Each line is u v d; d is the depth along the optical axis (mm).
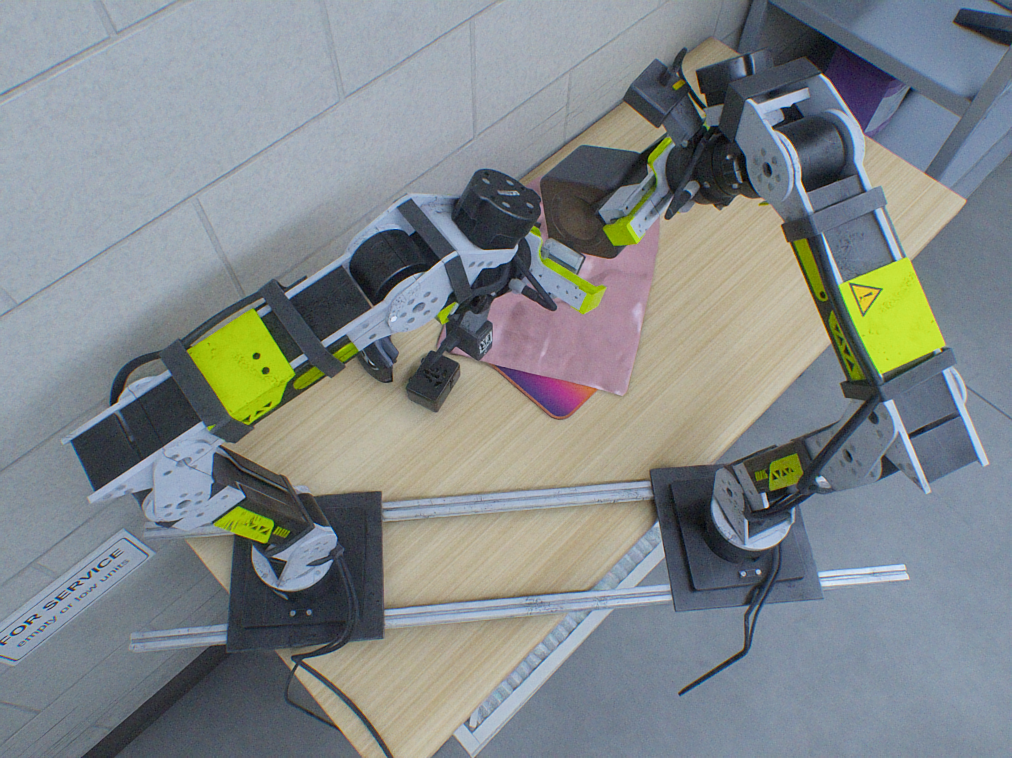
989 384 2177
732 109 655
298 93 889
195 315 1005
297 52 851
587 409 1167
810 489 715
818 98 660
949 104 1388
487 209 633
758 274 1281
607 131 1416
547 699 1791
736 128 661
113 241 839
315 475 1112
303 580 937
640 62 1412
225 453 754
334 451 1129
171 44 740
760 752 1750
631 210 767
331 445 1133
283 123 902
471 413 1160
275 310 620
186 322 1002
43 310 833
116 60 712
